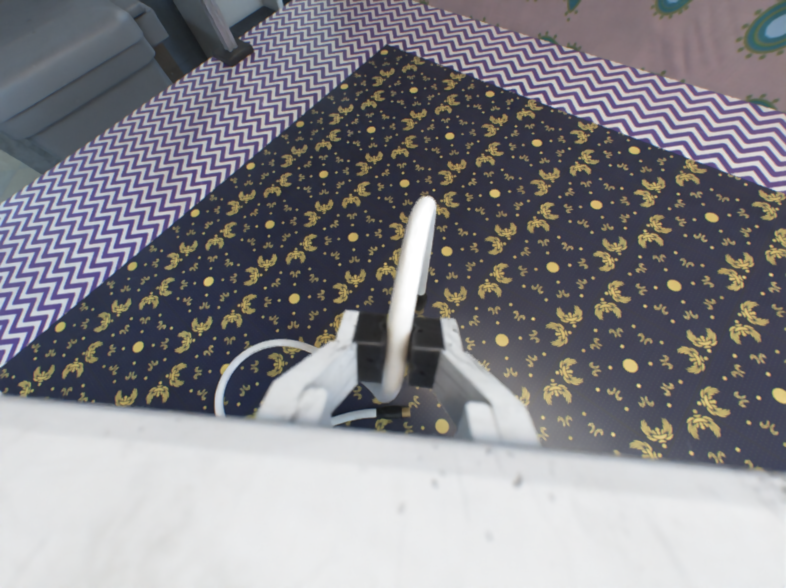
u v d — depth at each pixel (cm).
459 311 30.9
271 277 34.9
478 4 49.3
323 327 31.8
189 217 39.9
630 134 38.0
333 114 45.1
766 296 28.4
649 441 24.8
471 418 5.9
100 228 41.2
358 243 35.5
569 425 25.9
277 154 43.0
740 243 30.7
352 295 32.9
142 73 79.1
